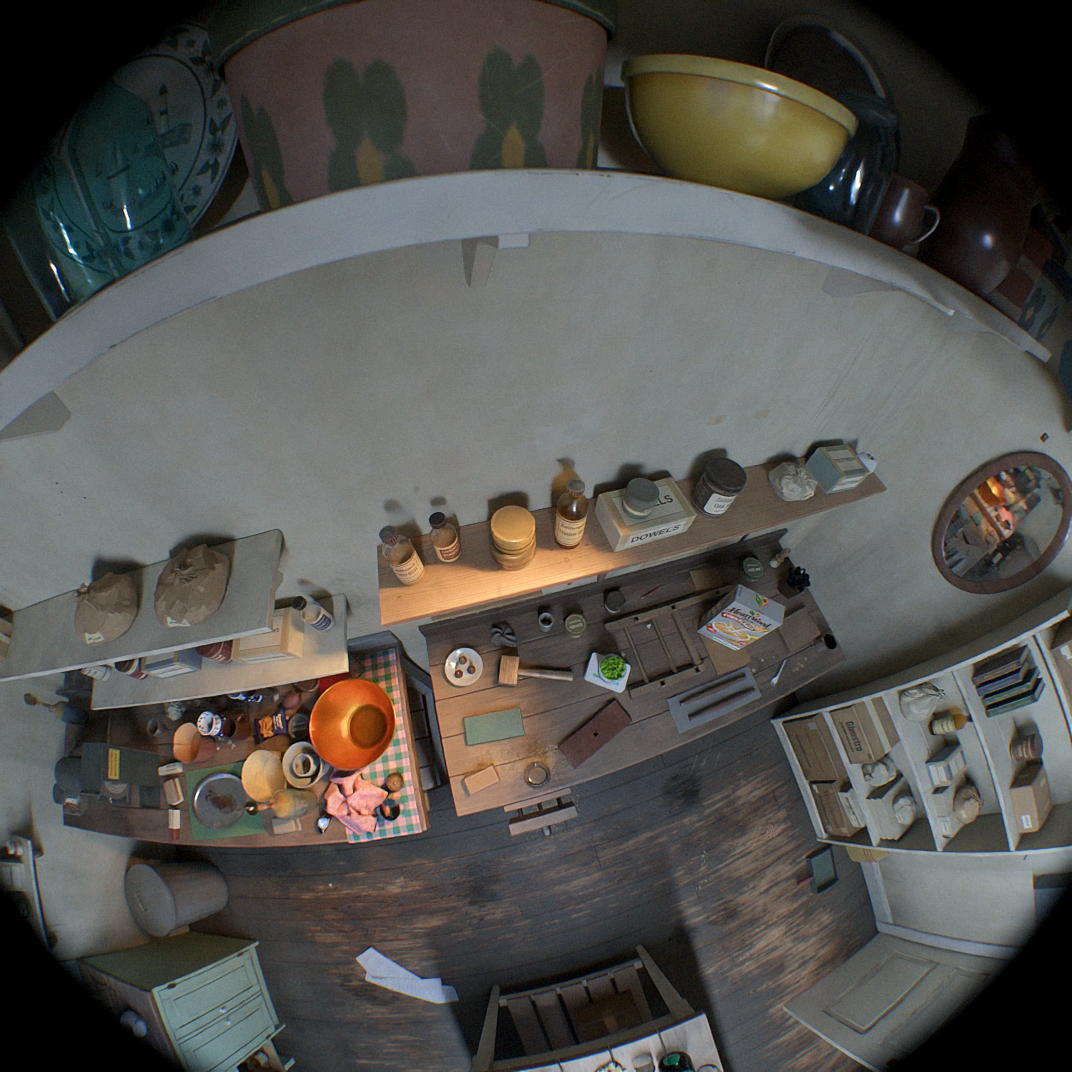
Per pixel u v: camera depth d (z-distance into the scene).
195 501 0.533
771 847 1.509
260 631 0.554
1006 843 0.464
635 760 1.104
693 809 1.670
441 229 0.147
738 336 0.578
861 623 1.480
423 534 0.827
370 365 0.462
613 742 1.138
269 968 1.023
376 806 0.973
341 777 0.980
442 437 0.611
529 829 0.986
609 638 1.341
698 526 0.850
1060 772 0.403
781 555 1.455
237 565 0.612
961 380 0.791
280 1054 0.653
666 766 1.807
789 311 0.545
